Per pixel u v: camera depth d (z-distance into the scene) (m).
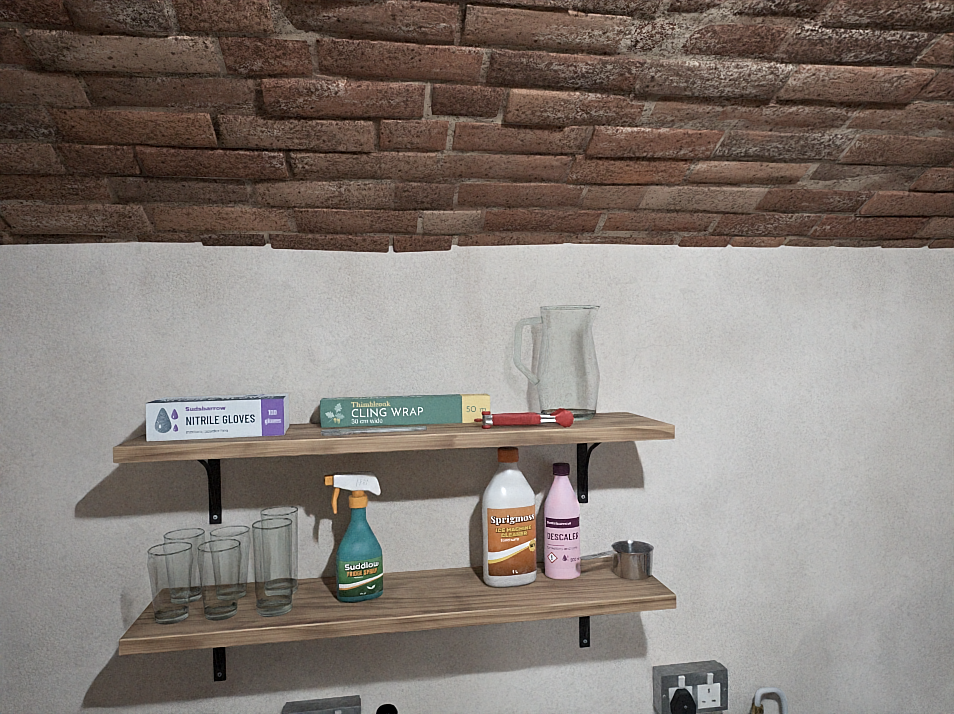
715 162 1.183
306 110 0.982
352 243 1.265
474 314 1.325
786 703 1.412
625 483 1.382
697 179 1.221
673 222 1.326
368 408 1.215
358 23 0.862
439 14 0.855
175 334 1.239
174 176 1.097
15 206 1.115
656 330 1.385
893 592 1.486
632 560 1.240
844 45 0.958
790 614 1.448
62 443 1.213
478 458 1.333
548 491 1.357
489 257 1.327
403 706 1.321
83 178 1.079
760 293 1.419
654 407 1.388
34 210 1.119
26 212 1.120
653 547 1.270
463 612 1.112
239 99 0.964
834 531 1.460
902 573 1.488
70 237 1.195
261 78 0.935
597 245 1.361
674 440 1.397
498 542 1.209
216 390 1.253
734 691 1.432
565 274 1.352
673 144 1.123
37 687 1.216
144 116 0.970
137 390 1.231
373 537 1.179
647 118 1.071
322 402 1.205
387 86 0.962
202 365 1.248
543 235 1.323
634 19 0.885
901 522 1.485
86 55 0.863
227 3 0.816
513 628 1.353
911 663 1.497
